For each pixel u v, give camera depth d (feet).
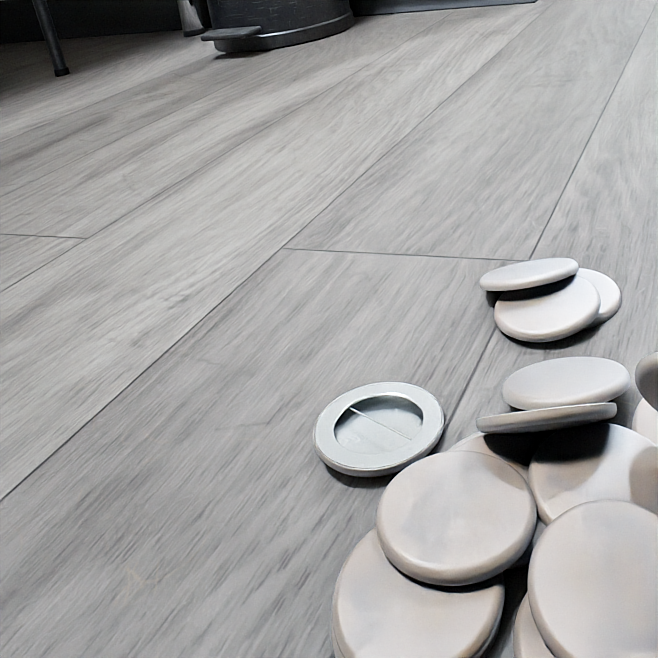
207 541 0.964
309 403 1.198
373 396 1.158
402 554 0.820
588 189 1.822
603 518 0.844
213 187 2.195
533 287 1.362
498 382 1.183
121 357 1.401
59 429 1.223
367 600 0.804
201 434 1.163
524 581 0.848
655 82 2.573
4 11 5.894
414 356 1.278
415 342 1.317
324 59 3.685
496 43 3.493
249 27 4.053
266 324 1.441
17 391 1.343
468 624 0.769
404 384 1.177
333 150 2.361
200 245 1.825
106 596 0.906
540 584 0.786
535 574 0.796
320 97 3.003
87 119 3.191
